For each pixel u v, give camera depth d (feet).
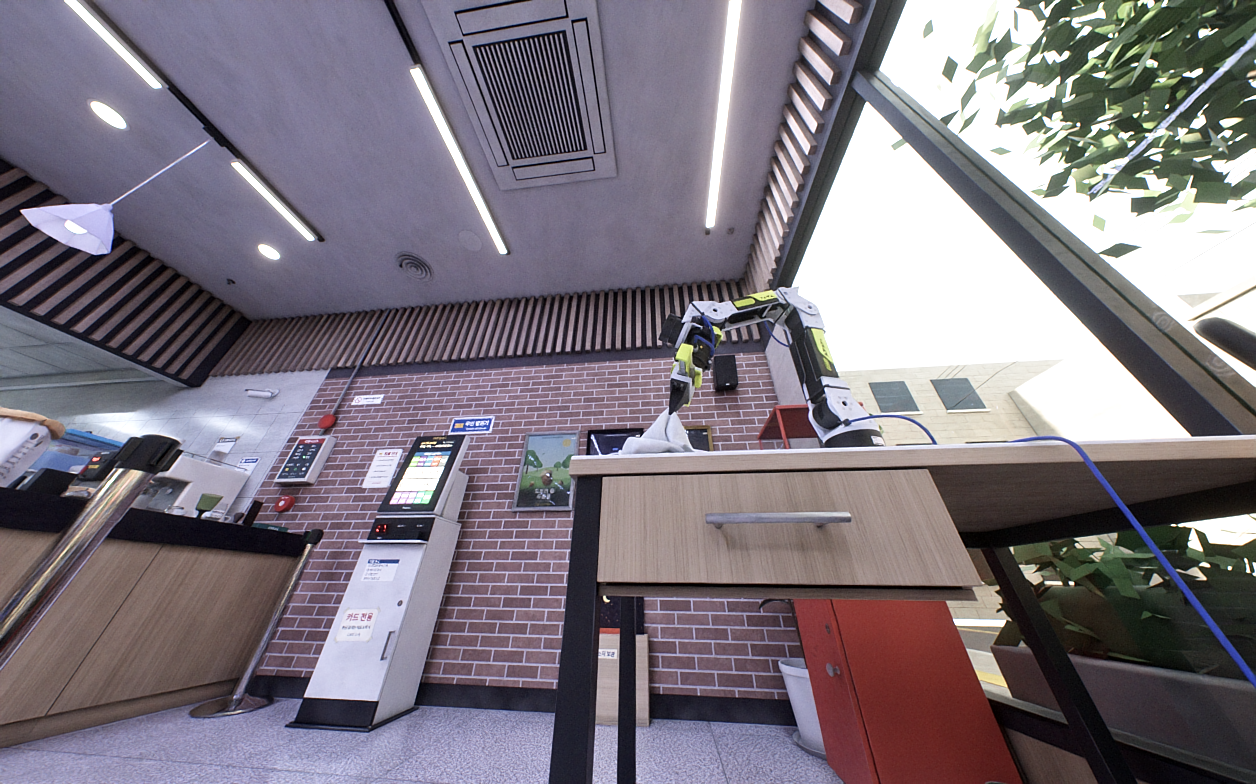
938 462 1.403
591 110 6.732
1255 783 1.690
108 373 11.923
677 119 6.965
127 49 5.982
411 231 9.220
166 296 10.218
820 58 5.267
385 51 6.138
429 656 6.255
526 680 5.893
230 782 3.494
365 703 4.969
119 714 5.036
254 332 11.995
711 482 1.481
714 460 1.522
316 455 8.673
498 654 6.143
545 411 8.845
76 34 5.998
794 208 6.761
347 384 10.028
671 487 1.491
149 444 2.697
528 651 6.113
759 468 1.479
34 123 7.165
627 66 6.272
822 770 3.902
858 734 3.028
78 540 2.343
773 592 1.294
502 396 9.278
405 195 8.379
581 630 1.270
